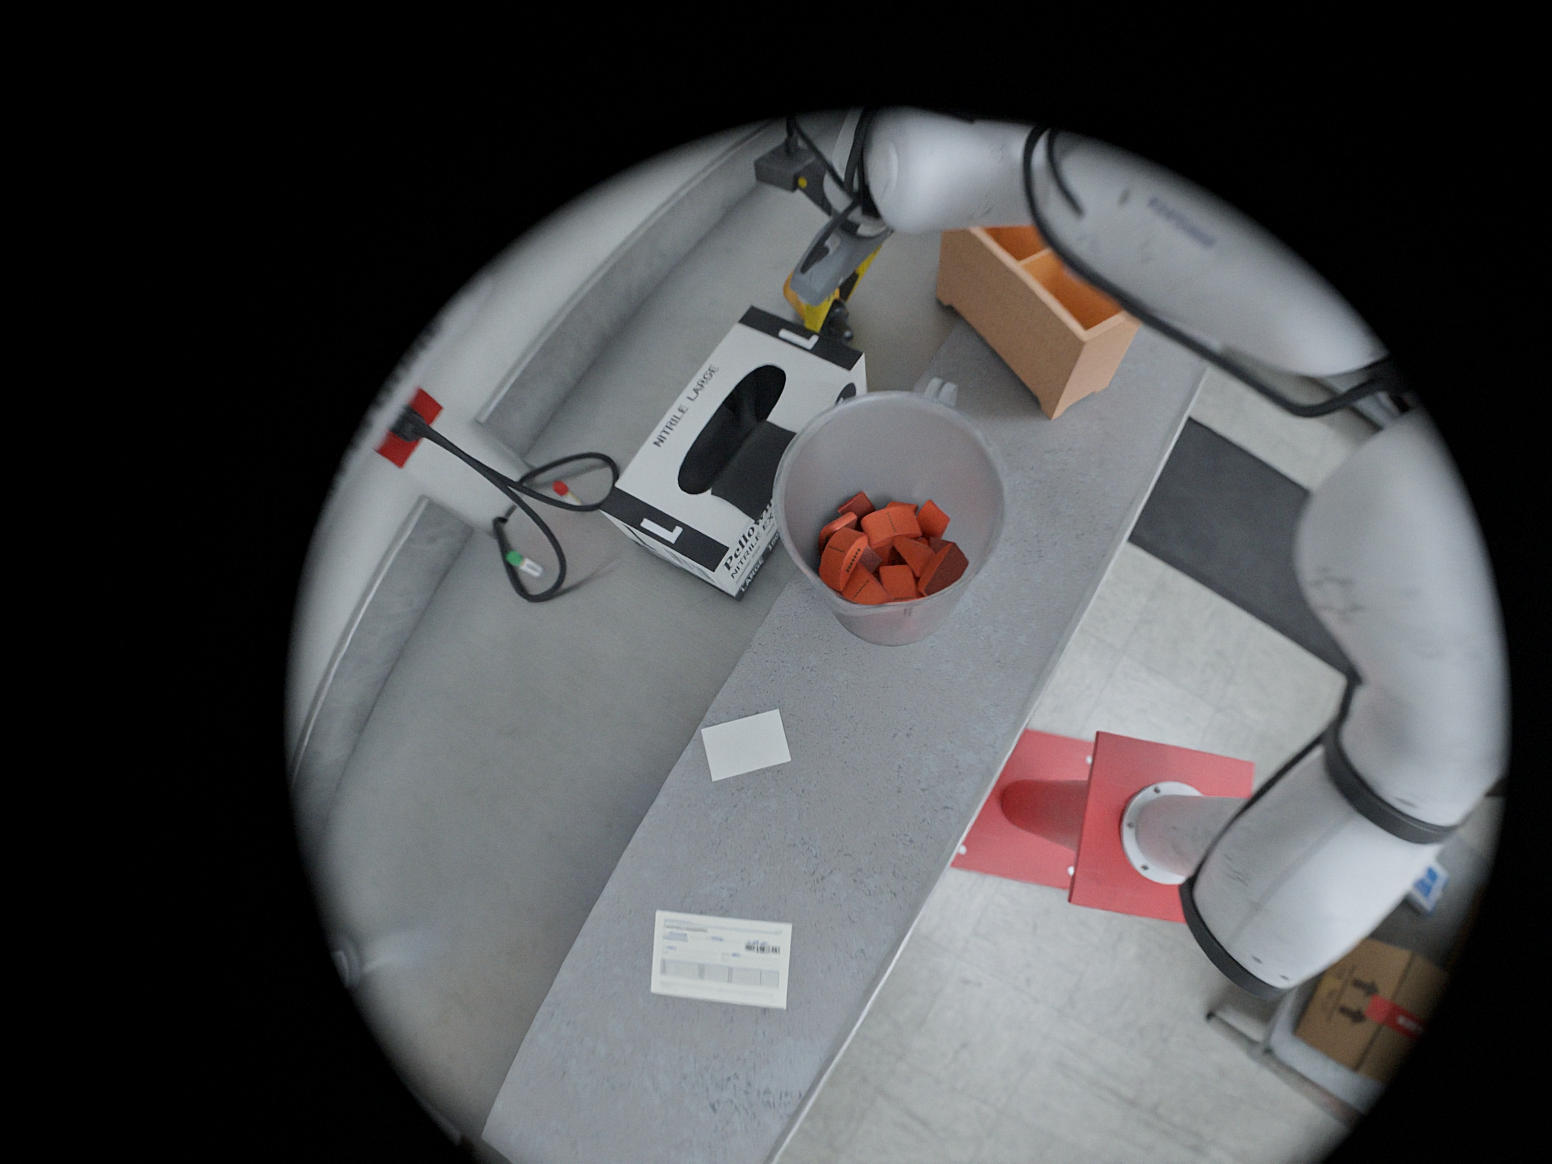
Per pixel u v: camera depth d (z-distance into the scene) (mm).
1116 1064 1306
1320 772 290
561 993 465
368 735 492
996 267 444
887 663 502
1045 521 518
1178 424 534
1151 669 1422
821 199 391
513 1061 458
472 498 516
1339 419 1521
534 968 469
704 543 437
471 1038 459
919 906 479
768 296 549
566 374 516
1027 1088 1299
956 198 284
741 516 440
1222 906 328
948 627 506
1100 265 219
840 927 475
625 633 505
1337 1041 950
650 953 471
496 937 472
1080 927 1346
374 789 486
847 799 487
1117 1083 1300
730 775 488
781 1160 1273
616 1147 449
